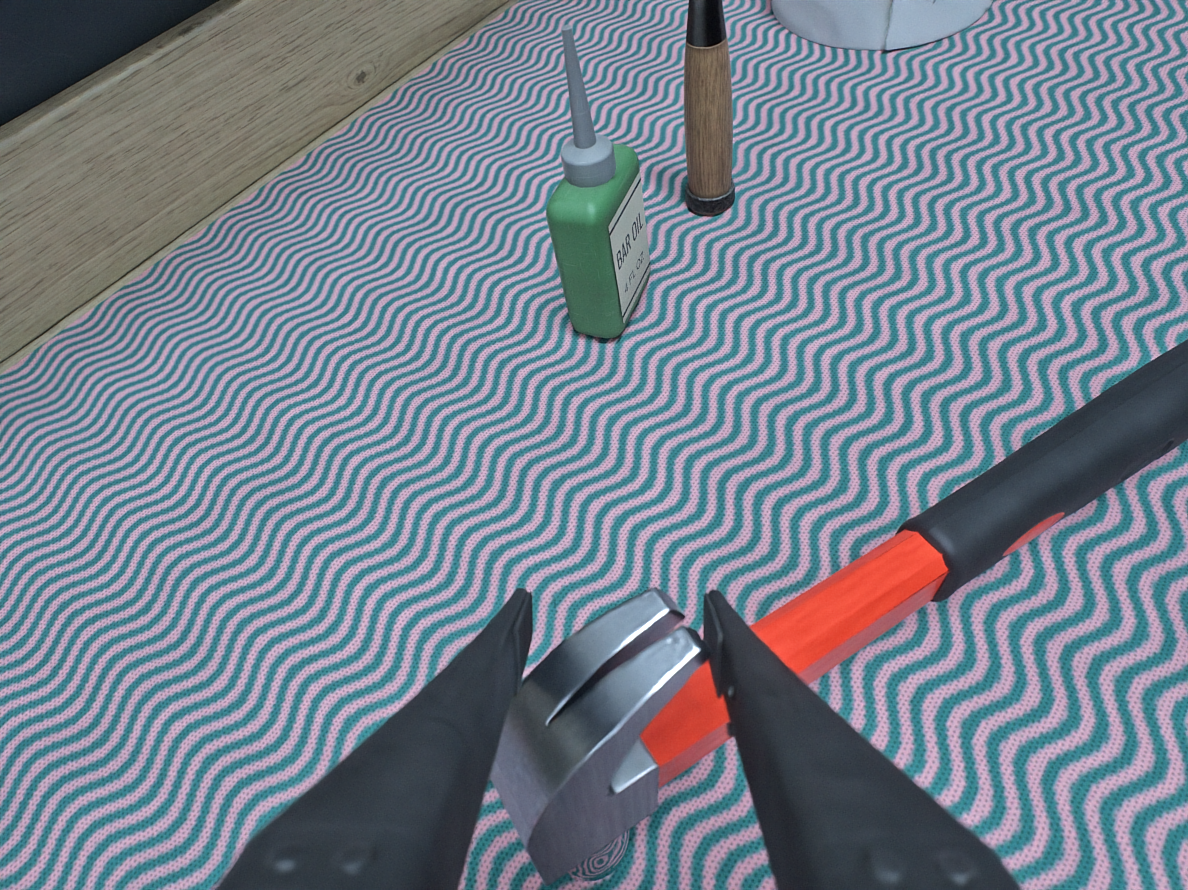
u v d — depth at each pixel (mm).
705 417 368
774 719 130
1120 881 241
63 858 289
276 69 521
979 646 288
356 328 439
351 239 488
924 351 373
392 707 306
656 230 453
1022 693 277
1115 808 252
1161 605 288
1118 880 241
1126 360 354
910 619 298
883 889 89
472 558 340
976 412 349
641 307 417
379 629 326
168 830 290
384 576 341
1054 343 366
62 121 437
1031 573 302
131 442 410
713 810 268
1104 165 433
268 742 304
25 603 359
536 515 349
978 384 358
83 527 381
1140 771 258
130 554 367
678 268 431
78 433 420
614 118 528
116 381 440
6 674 338
